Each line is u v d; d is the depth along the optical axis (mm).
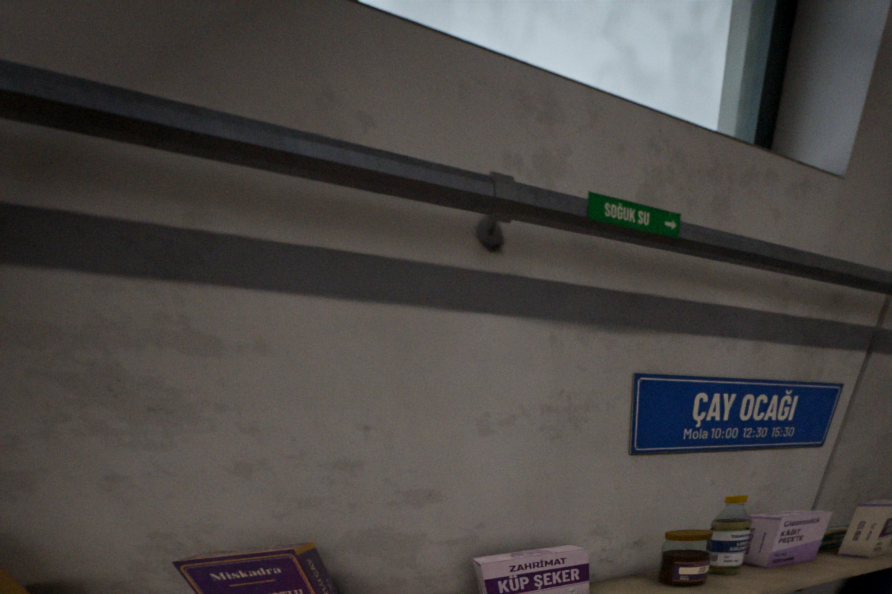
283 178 278
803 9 428
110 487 326
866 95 404
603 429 481
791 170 412
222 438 339
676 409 505
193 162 259
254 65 249
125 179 252
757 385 537
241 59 246
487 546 501
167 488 341
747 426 568
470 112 297
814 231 458
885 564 594
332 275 313
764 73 453
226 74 247
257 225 284
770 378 543
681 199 385
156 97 213
